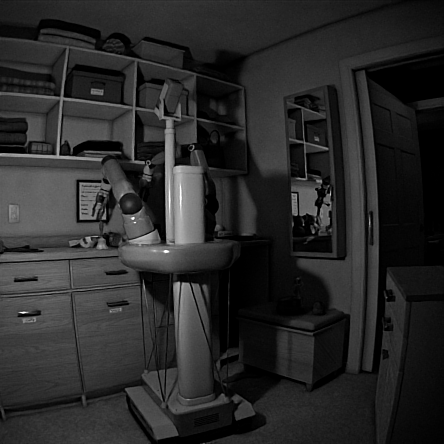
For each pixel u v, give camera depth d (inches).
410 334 41.42
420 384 40.51
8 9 69.51
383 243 99.68
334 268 93.54
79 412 68.12
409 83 117.91
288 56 102.69
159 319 84.23
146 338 81.70
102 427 62.84
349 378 84.51
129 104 91.46
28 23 79.16
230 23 92.90
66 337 69.07
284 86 104.57
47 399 64.78
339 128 90.53
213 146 112.54
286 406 73.04
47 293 67.69
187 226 60.22
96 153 84.71
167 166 68.98
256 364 91.38
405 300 42.74
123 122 93.81
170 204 68.85
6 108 76.79
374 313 85.83
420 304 41.07
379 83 106.16
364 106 86.84
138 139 104.99
